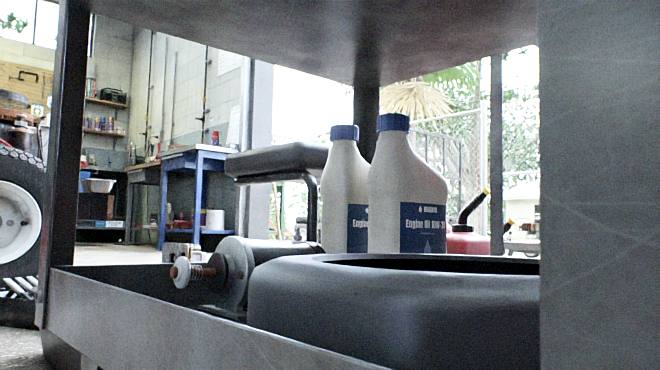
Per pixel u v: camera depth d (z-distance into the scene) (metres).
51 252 0.484
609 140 0.101
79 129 0.506
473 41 0.568
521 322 0.218
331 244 0.622
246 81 4.454
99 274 0.509
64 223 0.493
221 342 0.217
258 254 0.527
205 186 4.925
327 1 0.478
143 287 0.538
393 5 0.483
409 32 0.547
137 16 0.523
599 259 0.101
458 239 1.263
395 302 0.217
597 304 0.101
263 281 0.289
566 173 0.107
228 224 4.597
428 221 0.575
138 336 0.287
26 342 0.911
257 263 0.520
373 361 0.218
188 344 0.240
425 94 10.807
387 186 0.555
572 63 0.108
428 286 0.220
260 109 4.461
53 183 0.464
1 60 5.902
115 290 0.322
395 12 0.499
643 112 0.097
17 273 1.429
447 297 0.216
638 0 0.099
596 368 0.100
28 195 1.463
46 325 0.451
